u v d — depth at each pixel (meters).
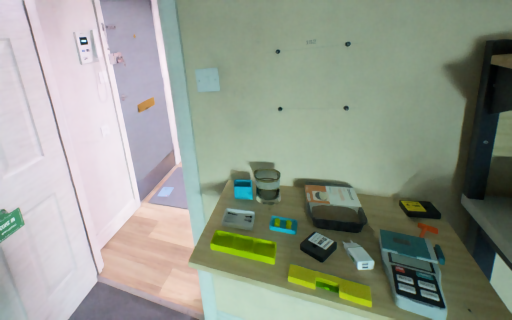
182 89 0.990
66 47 1.712
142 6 2.506
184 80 0.975
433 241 0.633
